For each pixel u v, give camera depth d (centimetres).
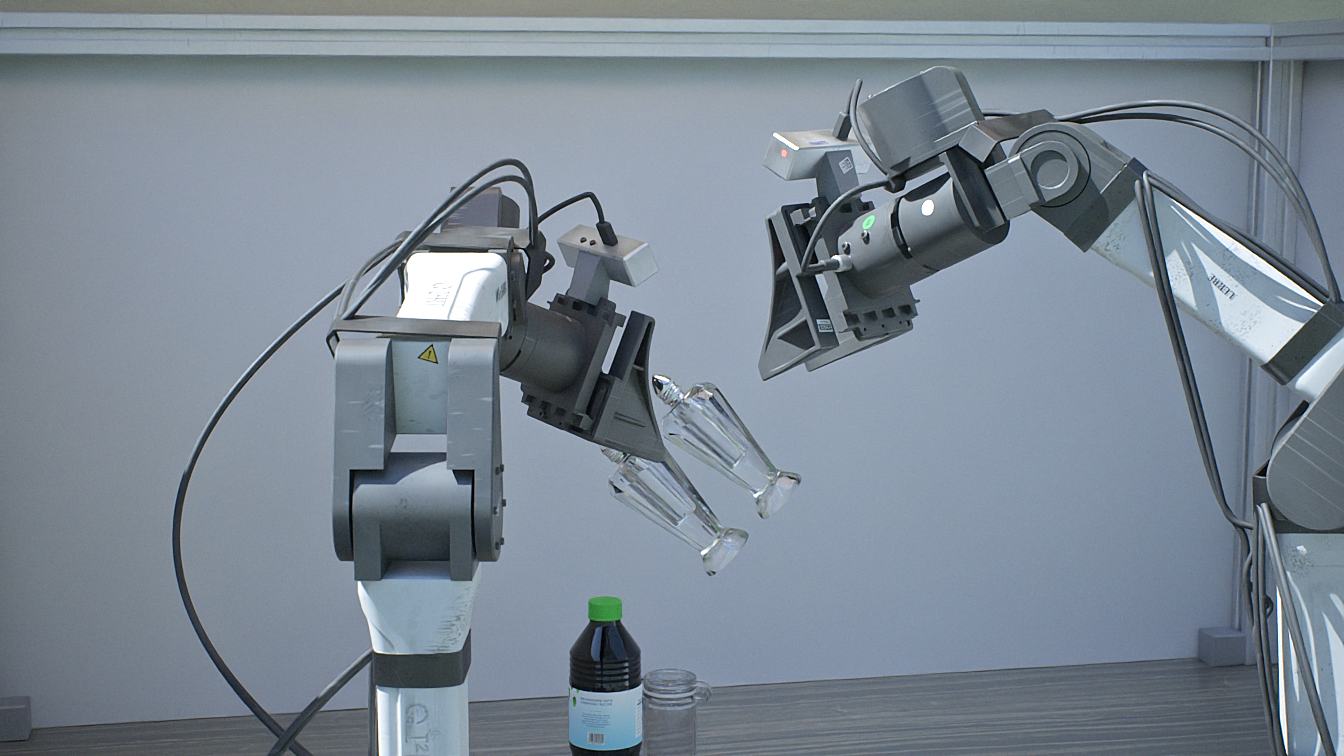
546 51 200.5
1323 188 214.4
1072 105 216.9
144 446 201.6
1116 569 225.5
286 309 202.6
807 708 210.2
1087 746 198.0
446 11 207.3
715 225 210.6
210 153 199.0
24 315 197.5
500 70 203.8
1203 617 228.5
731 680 217.9
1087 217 126.0
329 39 196.9
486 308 127.1
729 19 203.9
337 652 208.5
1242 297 124.6
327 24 195.8
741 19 204.2
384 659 113.3
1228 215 222.4
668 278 210.3
